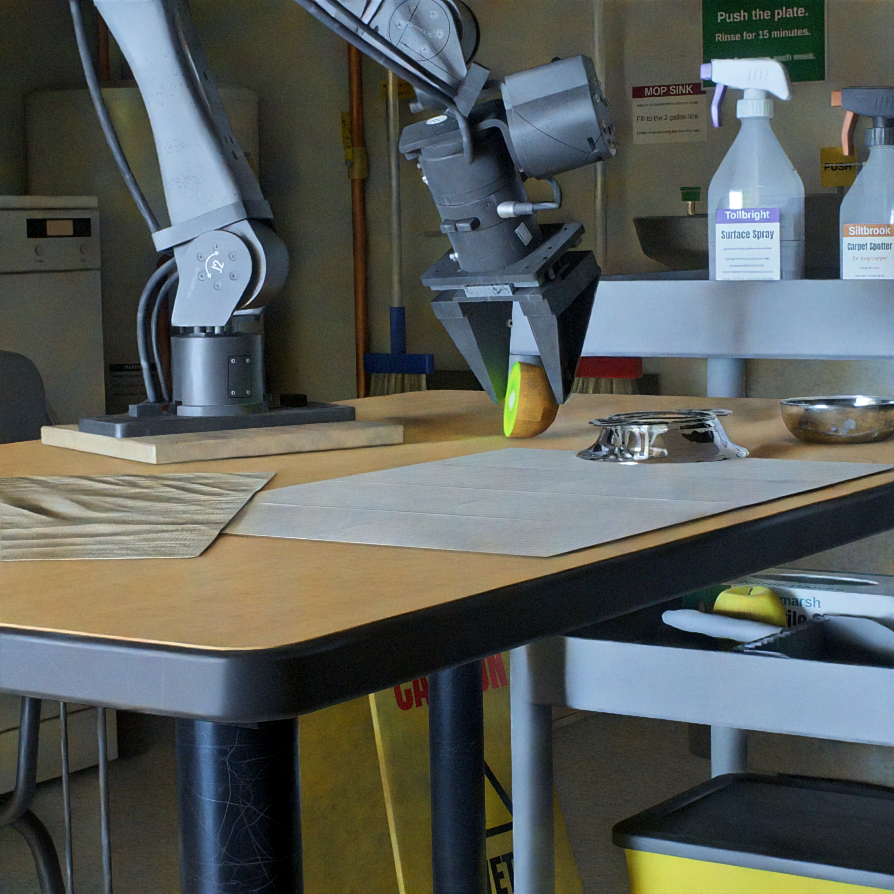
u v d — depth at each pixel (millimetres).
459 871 2031
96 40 4950
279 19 4755
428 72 1483
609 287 2054
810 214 3579
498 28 4450
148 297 1667
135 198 1557
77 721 3742
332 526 1138
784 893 2126
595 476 1336
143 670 837
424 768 2408
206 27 4868
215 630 857
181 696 827
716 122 2348
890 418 1503
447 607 907
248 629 857
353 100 4593
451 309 1586
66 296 3681
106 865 1802
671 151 4259
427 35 1502
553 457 1451
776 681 1995
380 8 1515
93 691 852
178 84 1549
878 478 1307
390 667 871
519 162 1522
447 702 2017
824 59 4062
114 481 1373
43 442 1628
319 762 2535
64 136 4415
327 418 1605
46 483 1370
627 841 2204
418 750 2408
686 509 1173
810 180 4104
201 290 1554
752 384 3522
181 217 1558
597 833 3347
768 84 2317
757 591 2262
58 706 3700
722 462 1398
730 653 2020
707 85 4199
